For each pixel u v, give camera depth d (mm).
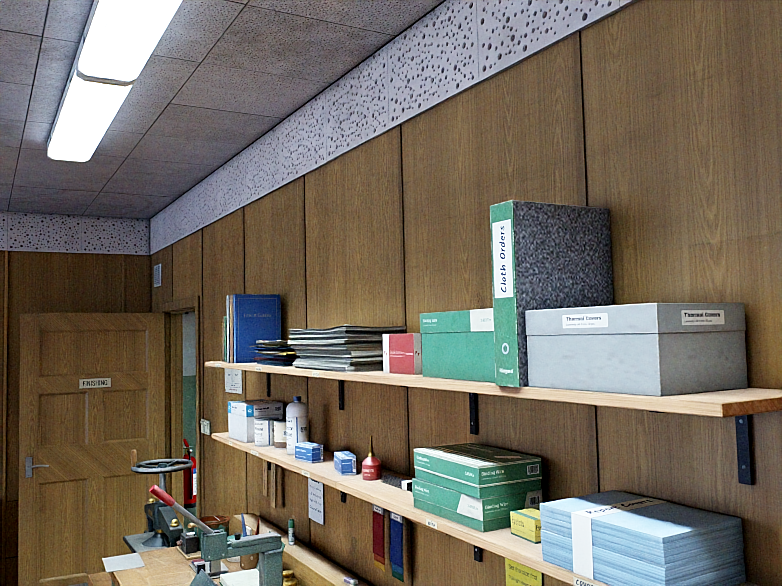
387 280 2447
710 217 1363
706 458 1365
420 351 1947
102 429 5134
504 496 1668
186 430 5911
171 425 5379
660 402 1137
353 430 2658
